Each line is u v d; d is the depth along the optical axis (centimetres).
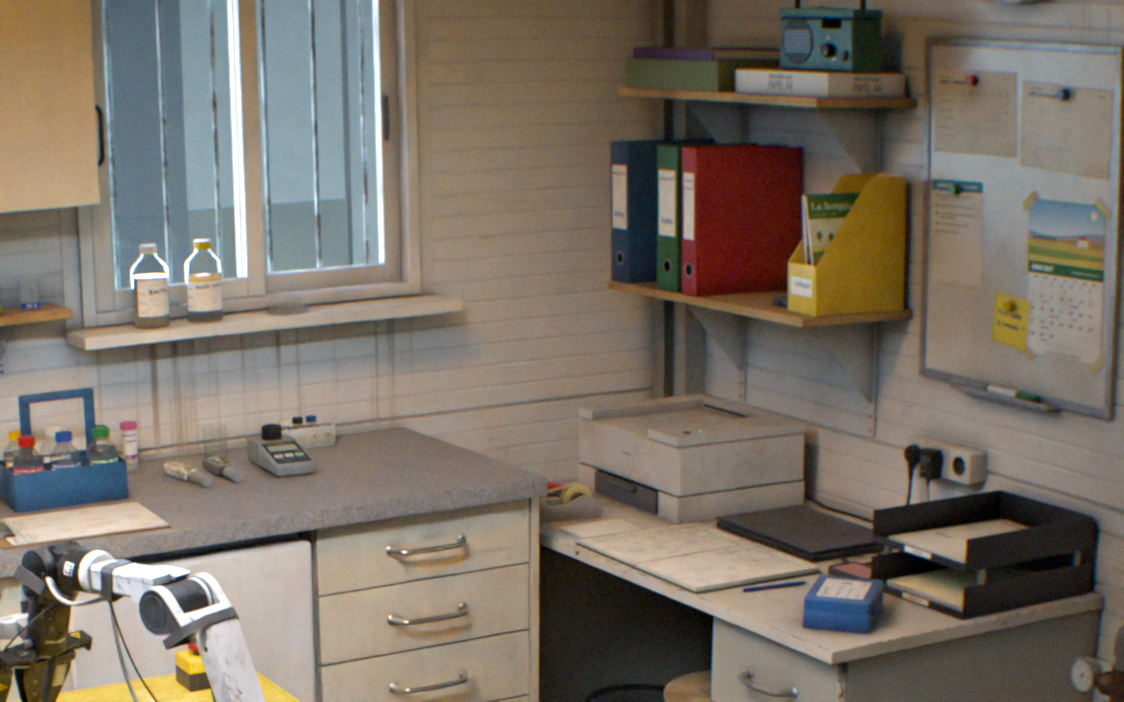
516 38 435.7
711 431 419.8
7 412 408.3
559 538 411.9
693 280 417.3
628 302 468.9
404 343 445.3
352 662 394.6
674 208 418.6
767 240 421.4
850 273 389.7
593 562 399.6
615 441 436.3
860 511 426.4
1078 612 362.1
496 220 446.8
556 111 445.6
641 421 441.4
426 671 403.0
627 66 427.9
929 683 349.8
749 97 391.7
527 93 440.9
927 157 383.6
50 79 361.6
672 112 458.9
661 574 380.4
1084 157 345.7
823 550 389.7
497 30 433.0
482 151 440.1
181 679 342.4
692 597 370.5
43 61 359.9
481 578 402.6
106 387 416.6
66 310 394.2
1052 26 346.7
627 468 433.8
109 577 257.0
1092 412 357.0
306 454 409.3
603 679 472.8
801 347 434.3
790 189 420.2
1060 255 356.7
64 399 387.9
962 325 385.1
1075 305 355.8
